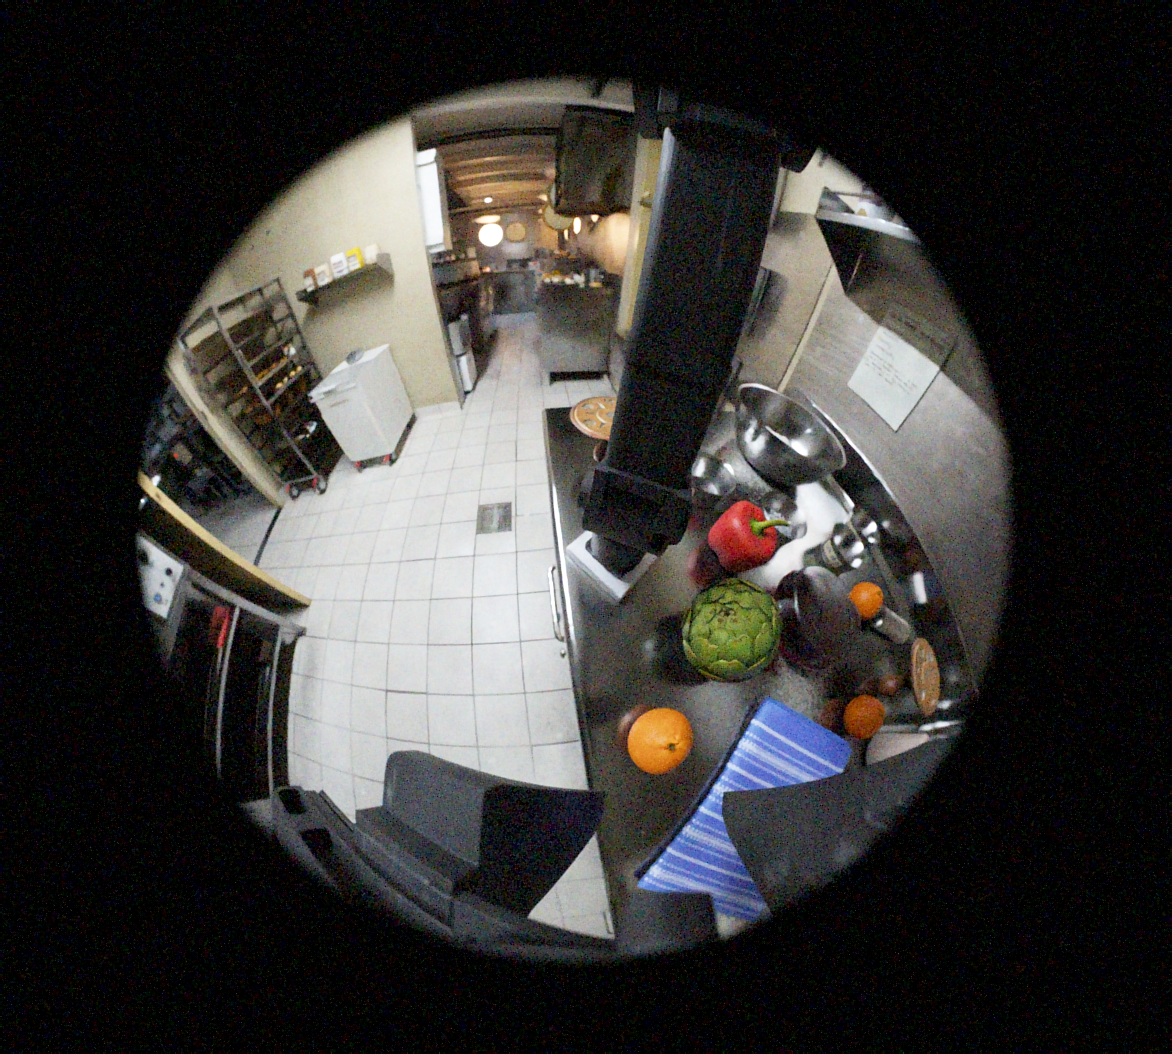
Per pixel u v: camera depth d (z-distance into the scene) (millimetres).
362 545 1236
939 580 168
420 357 1523
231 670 511
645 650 241
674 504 145
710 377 100
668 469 139
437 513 1387
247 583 683
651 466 142
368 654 912
